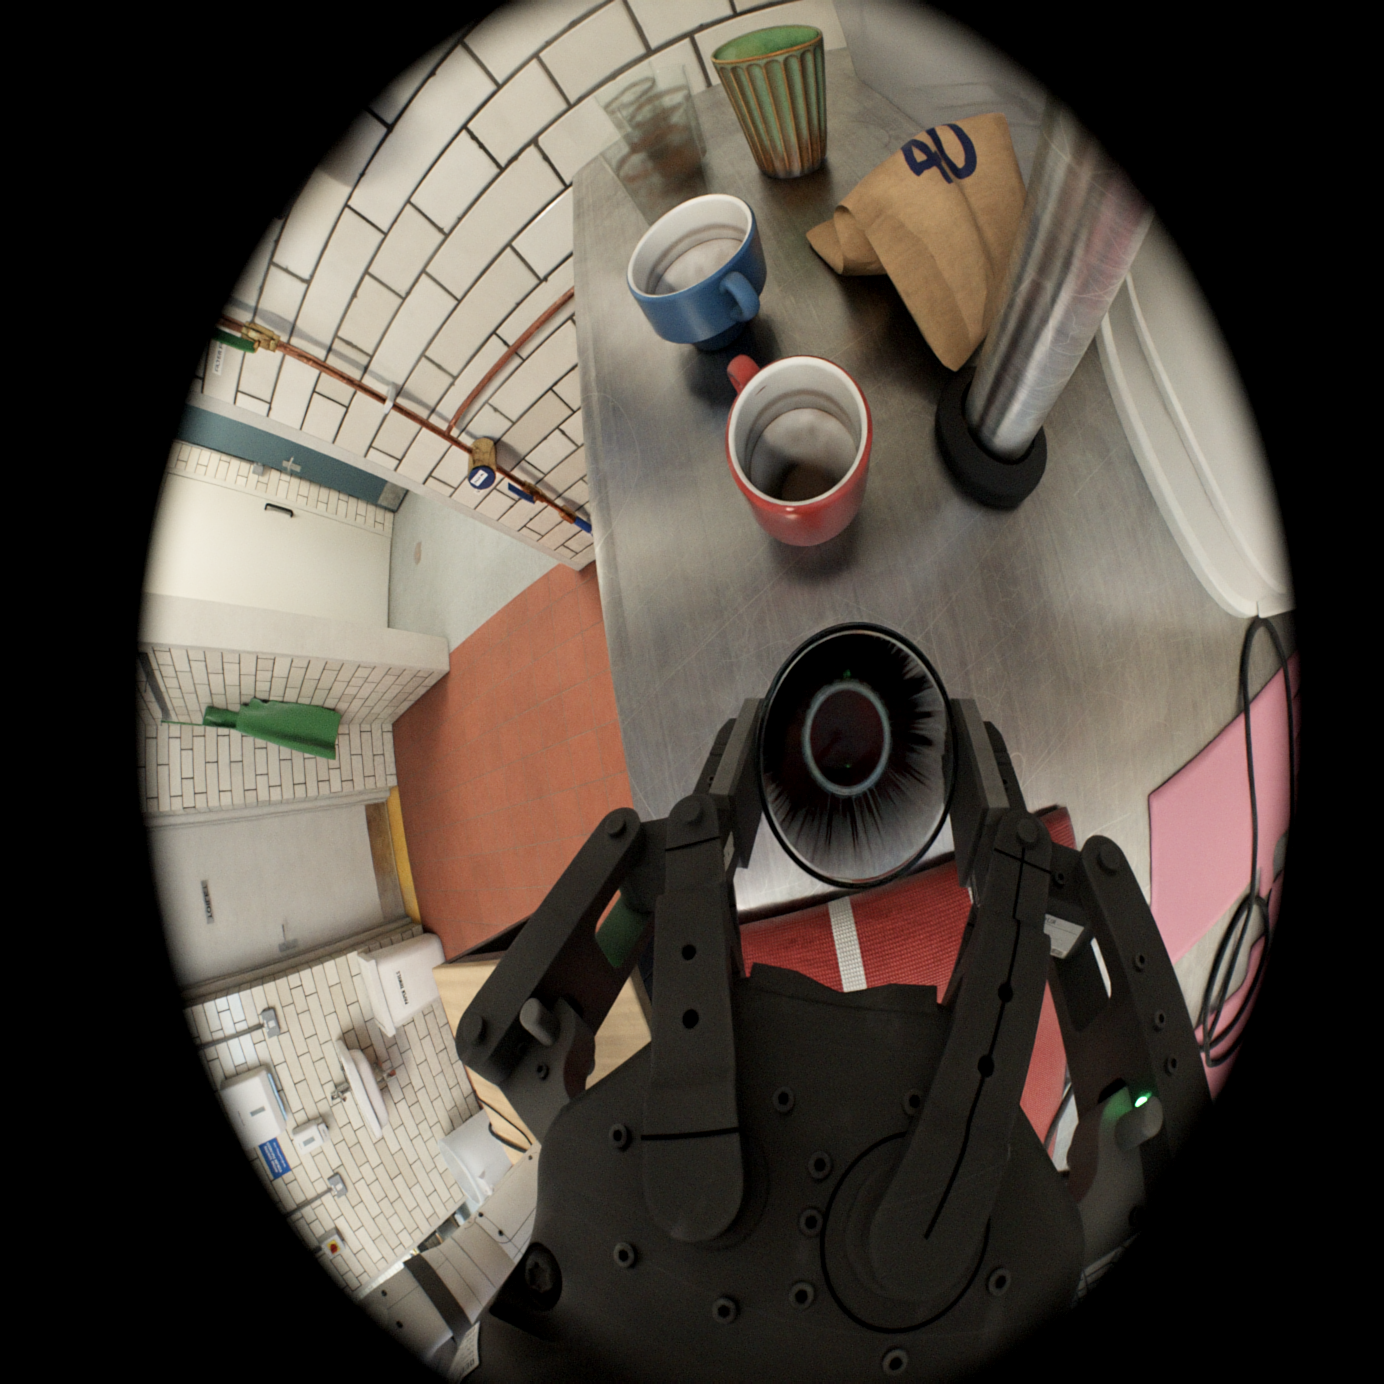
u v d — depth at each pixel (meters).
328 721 1.331
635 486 0.216
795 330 0.180
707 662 0.199
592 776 1.312
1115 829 0.119
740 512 0.193
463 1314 0.081
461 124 0.148
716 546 0.197
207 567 0.635
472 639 1.591
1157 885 0.102
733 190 0.194
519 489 0.782
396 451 0.548
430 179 0.187
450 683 1.665
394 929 1.787
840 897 0.173
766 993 0.051
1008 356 0.087
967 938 0.062
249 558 0.939
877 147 0.150
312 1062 0.836
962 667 0.154
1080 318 0.052
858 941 0.152
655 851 0.082
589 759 1.317
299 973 0.962
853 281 0.167
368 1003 1.330
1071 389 0.121
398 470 0.591
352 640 1.128
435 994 1.612
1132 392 0.093
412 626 1.863
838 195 0.165
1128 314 0.074
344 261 0.189
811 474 0.172
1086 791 0.128
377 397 0.394
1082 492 0.125
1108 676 0.123
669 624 0.206
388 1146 1.039
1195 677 0.094
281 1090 0.573
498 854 1.518
